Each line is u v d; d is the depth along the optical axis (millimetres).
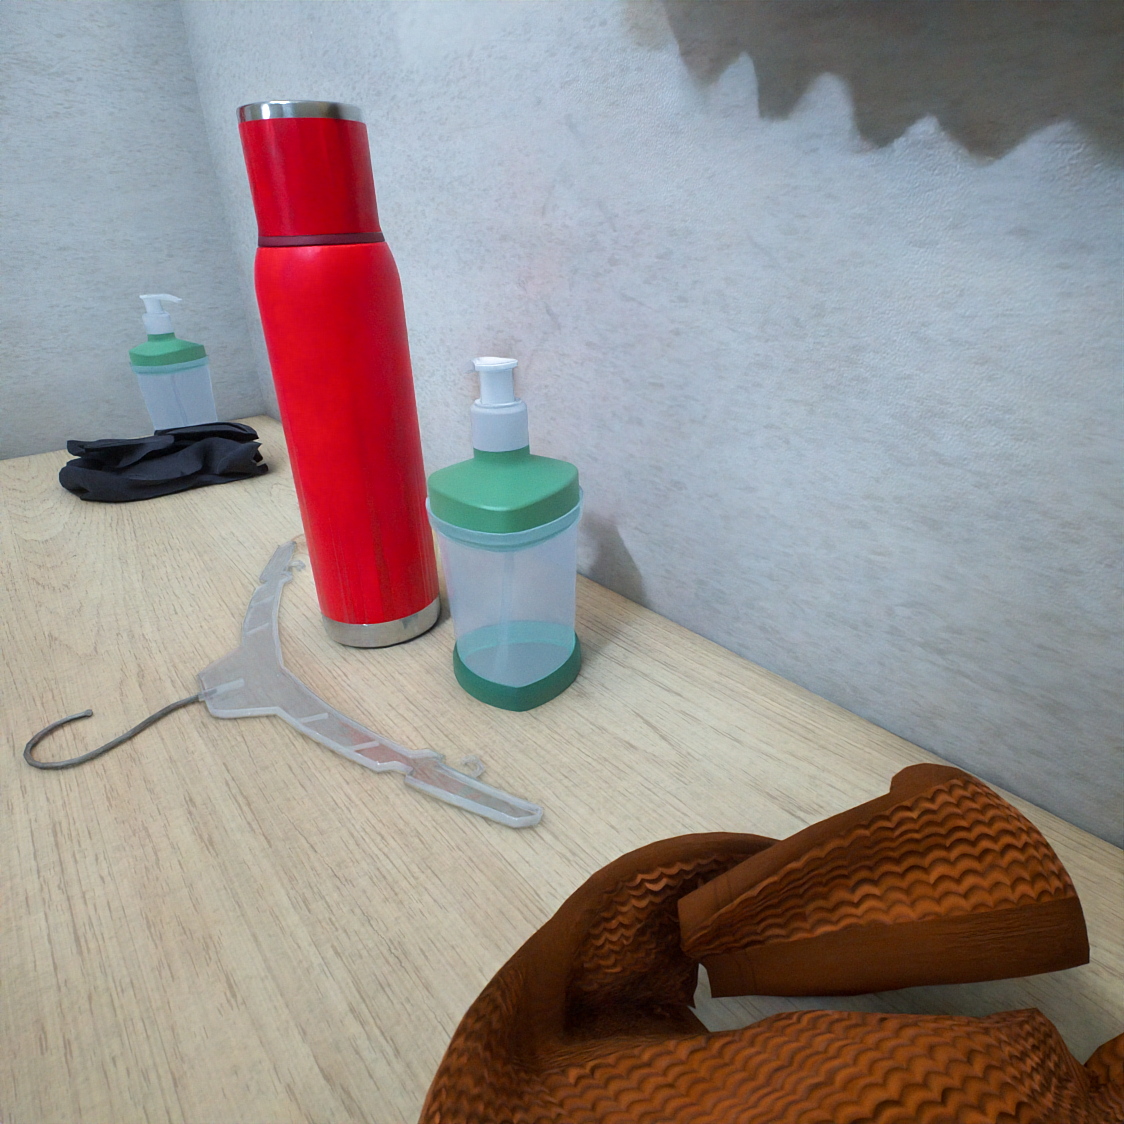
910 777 234
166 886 328
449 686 462
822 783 373
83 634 539
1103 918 297
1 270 925
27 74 885
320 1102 244
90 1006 278
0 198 904
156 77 962
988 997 269
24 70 882
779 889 219
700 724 419
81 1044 265
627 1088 200
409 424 468
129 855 345
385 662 490
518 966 201
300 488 469
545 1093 197
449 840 347
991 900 222
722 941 225
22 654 516
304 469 457
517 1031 203
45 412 998
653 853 224
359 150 406
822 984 216
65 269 964
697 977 254
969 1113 171
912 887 226
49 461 965
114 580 623
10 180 905
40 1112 245
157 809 372
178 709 450
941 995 270
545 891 318
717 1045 206
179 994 281
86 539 710
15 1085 253
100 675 488
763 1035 204
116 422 1054
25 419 987
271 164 390
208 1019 272
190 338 1079
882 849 227
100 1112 244
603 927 222
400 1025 267
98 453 856
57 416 1008
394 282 437
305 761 402
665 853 225
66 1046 264
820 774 379
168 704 455
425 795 375
